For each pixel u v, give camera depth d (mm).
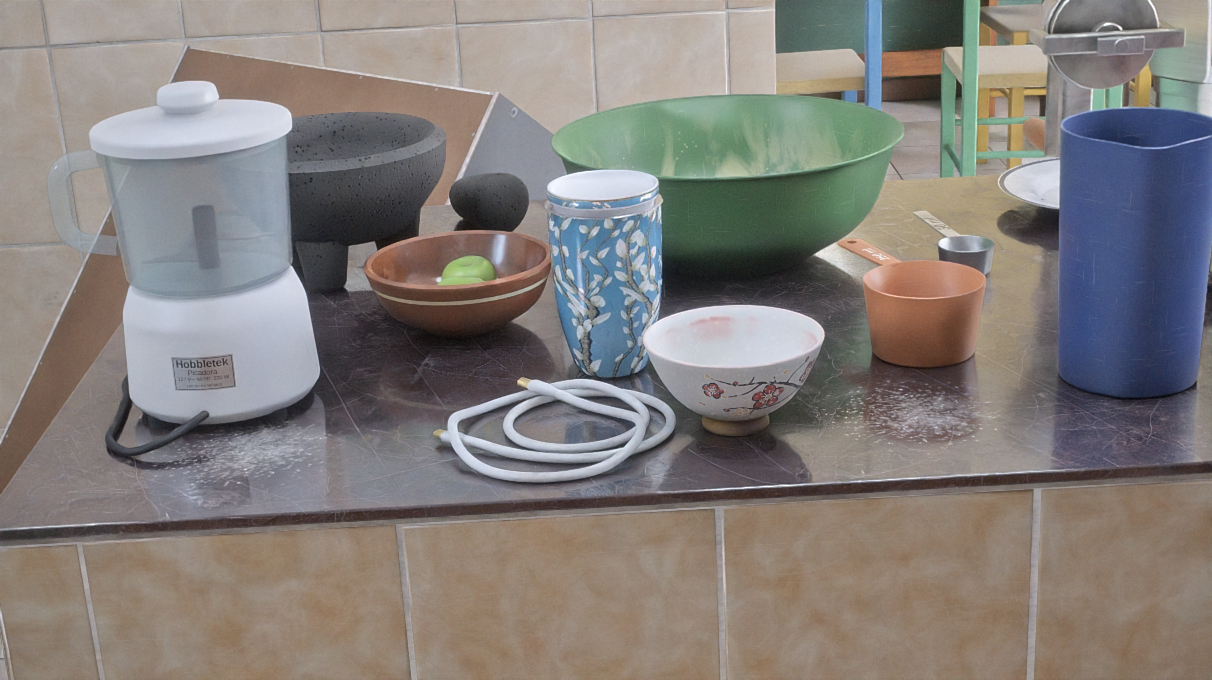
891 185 1741
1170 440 1135
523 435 1195
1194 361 1208
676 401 1239
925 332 1261
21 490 1151
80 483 1157
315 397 1281
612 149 1611
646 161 1634
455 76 2637
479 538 1110
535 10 2606
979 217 1623
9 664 1132
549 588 1123
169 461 1184
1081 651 1150
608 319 1254
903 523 1114
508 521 1107
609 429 1198
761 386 1130
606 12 2610
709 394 1136
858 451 1143
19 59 2612
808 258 1533
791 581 1126
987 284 1443
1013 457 1122
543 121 2665
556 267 1260
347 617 1127
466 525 1106
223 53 2306
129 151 1158
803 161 1626
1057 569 1128
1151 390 1198
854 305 1411
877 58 4149
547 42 2623
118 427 1237
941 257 1467
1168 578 1133
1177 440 1134
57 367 2258
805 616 1135
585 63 2636
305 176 1436
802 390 1247
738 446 1160
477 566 1116
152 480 1155
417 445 1188
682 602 1129
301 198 1445
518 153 2012
